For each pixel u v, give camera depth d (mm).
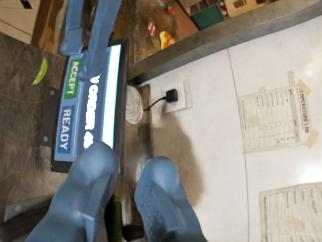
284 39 425
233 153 484
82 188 70
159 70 638
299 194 356
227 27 471
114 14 180
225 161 494
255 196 427
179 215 77
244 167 459
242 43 504
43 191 339
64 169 288
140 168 656
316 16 373
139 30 755
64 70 352
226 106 514
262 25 418
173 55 571
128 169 610
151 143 642
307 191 346
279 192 388
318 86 361
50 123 387
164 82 661
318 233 324
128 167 612
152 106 679
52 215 53
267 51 455
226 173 487
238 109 492
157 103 667
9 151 292
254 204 424
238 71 504
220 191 489
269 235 381
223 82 529
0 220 266
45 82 392
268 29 432
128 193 587
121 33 696
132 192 604
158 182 88
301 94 385
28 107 342
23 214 284
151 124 659
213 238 473
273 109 430
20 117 322
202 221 504
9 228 235
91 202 65
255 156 445
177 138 598
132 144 652
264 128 439
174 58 571
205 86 563
